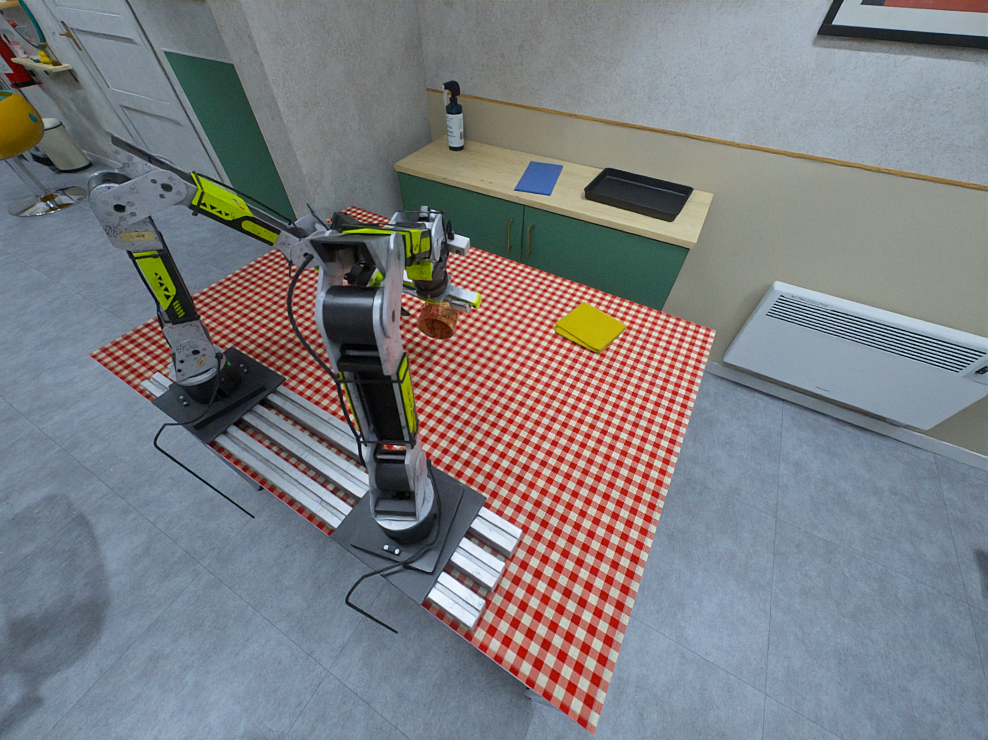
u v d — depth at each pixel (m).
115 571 1.346
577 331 0.974
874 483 1.583
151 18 2.077
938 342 1.329
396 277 0.376
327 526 0.665
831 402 1.764
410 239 0.416
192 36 2.021
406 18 1.472
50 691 1.136
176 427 1.732
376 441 0.480
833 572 1.362
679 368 0.909
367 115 1.481
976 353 1.297
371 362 0.383
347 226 0.412
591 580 0.613
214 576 1.339
